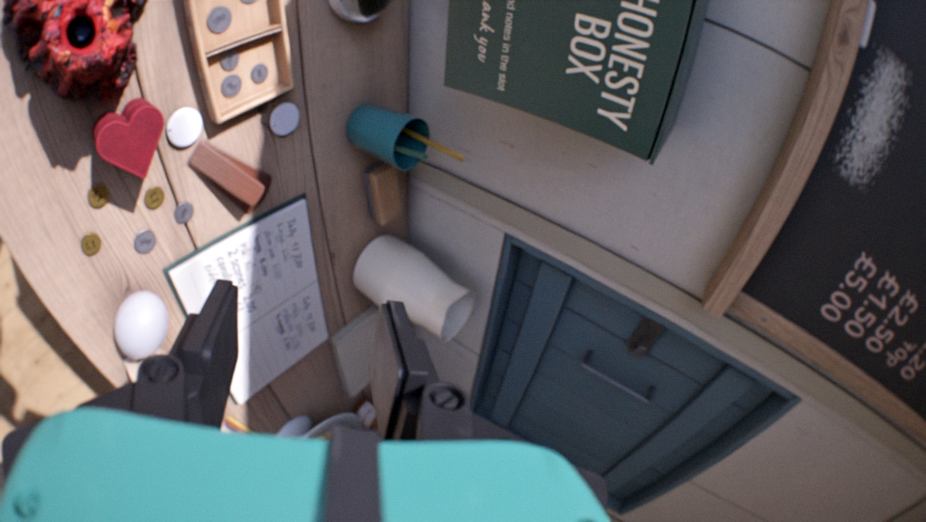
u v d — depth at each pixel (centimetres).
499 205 57.3
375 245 66.3
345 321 72.0
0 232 17.3
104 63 16.7
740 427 51.2
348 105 48.6
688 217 40.1
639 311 51.6
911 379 21.9
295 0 34.1
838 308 29.2
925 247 17.8
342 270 64.3
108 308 30.9
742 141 31.5
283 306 54.5
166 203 33.3
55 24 12.0
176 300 39.0
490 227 62.0
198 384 7.6
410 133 50.8
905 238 19.9
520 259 68.1
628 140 28.6
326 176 51.7
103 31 16.1
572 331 68.9
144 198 30.7
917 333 20.5
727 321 41.7
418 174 64.8
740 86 28.8
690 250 41.9
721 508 58.8
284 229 48.4
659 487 70.9
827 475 37.3
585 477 8.4
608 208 46.8
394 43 49.2
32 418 75.3
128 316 29.8
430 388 9.4
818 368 34.5
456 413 8.8
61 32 12.9
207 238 39.7
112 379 33.5
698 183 37.3
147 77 25.6
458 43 33.4
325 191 52.9
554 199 51.5
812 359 33.4
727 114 31.3
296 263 53.0
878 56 15.5
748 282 37.1
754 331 39.8
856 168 22.4
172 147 31.3
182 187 34.3
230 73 32.4
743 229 34.4
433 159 61.9
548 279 64.2
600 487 8.2
